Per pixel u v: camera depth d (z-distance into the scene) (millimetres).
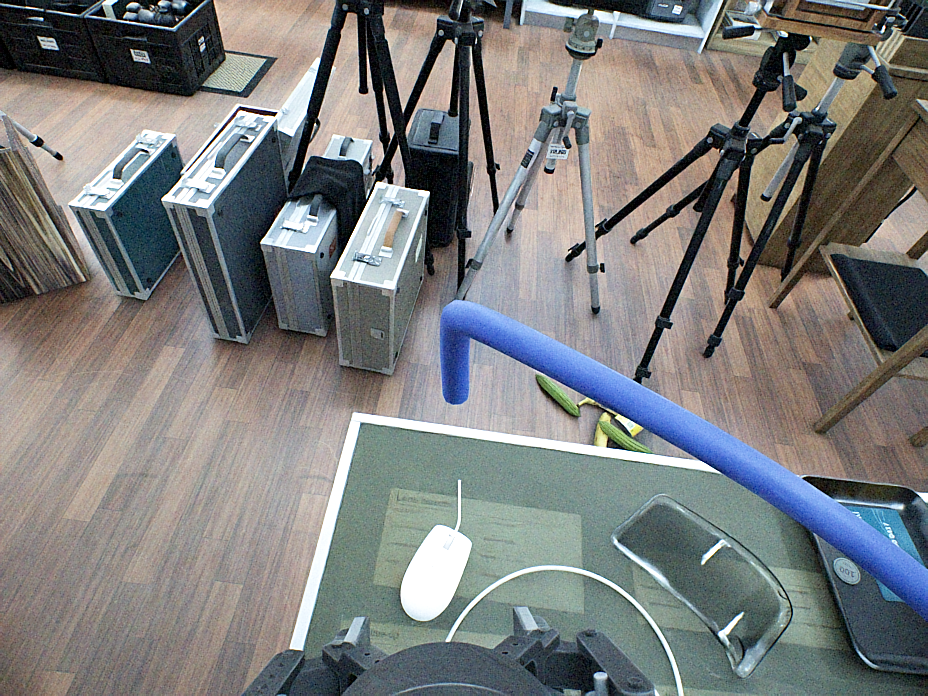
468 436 531
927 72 1660
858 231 2110
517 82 3114
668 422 64
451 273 2032
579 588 453
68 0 2498
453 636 419
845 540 62
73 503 1350
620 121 2949
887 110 1759
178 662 1164
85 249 1904
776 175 1731
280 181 1732
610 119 2951
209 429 1518
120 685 1127
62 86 2559
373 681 140
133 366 1621
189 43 2528
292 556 1327
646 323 1978
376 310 1483
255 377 1644
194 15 2527
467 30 1480
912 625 457
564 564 464
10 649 1146
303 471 1470
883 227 2565
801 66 3759
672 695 410
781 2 1142
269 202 1678
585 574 455
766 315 2078
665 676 418
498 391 1711
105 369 1604
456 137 1843
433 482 498
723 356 1915
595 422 1677
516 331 68
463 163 1666
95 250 1635
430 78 3026
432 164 1815
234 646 1194
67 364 1601
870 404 1849
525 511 490
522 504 494
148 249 1744
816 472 1650
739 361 1909
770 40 3730
